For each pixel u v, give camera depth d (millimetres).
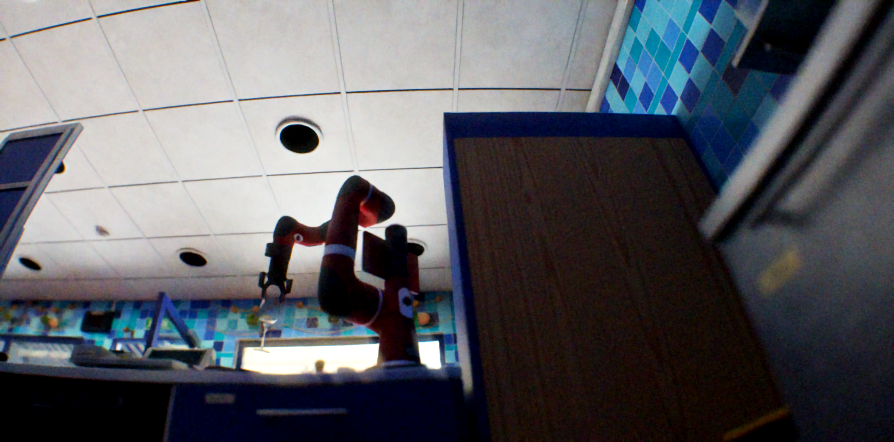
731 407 966
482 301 1121
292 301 3928
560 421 944
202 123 2298
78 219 2777
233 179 2683
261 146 2498
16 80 1809
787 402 478
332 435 863
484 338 1060
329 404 903
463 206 1304
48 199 2561
